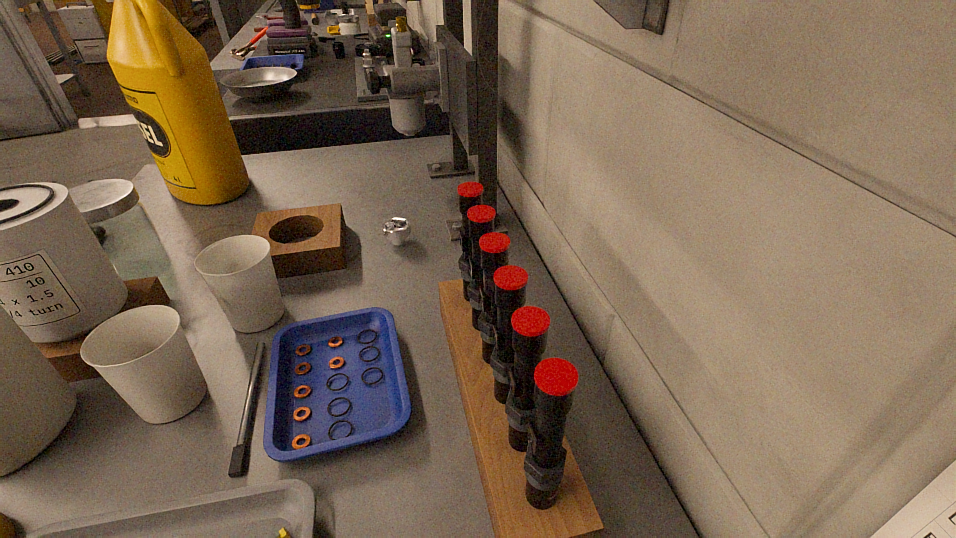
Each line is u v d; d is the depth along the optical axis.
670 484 0.370
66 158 3.074
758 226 0.241
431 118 0.967
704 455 0.321
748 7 0.228
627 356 0.410
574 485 0.316
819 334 0.215
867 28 0.176
